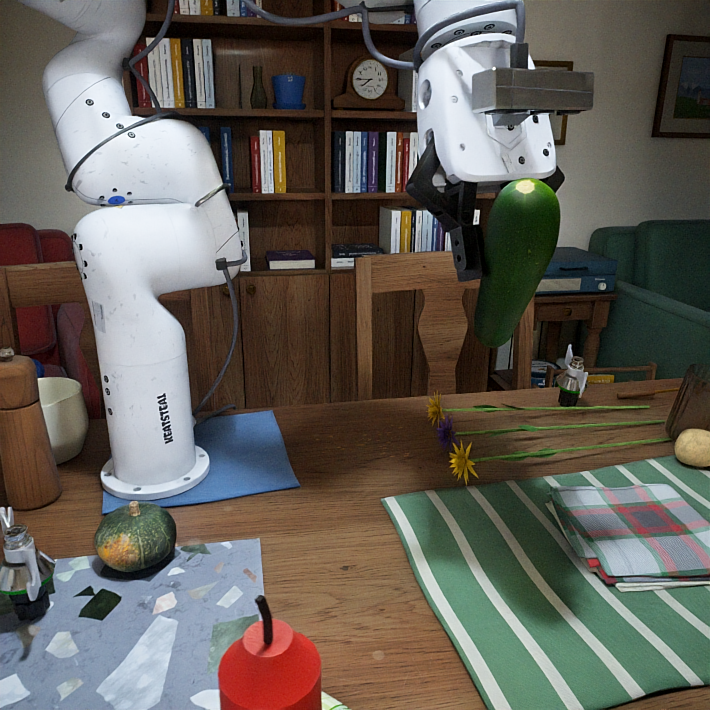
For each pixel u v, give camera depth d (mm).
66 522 639
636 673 456
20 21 2035
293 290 2191
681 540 588
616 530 604
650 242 2504
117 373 641
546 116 469
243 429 846
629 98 2530
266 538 618
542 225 402
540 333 2796
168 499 678
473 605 526
